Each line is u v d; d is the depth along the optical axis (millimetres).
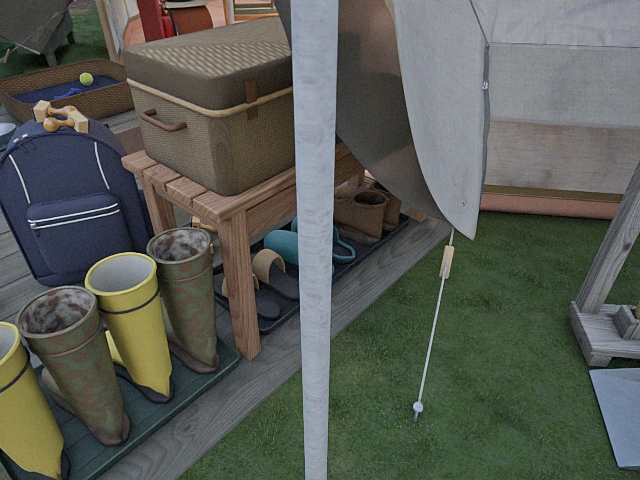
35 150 1109
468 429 994
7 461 926
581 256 1475
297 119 324
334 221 1571
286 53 875
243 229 923
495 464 933
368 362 1137
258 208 966
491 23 1347
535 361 1141
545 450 957
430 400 1051
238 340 1120
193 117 827
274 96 859
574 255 1479
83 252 1250
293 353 1154
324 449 579
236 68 798
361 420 1011
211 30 1023
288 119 917
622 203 1026
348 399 1053
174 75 808
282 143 932
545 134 1459
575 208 1608
